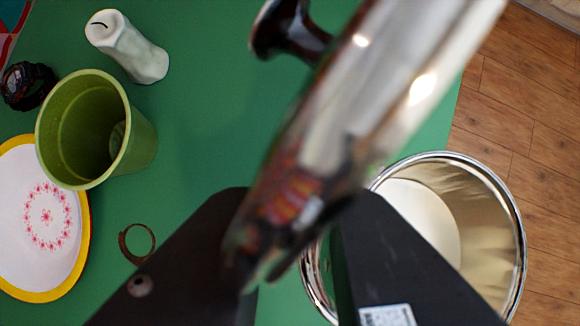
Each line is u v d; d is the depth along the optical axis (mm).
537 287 1158
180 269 70
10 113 380
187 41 380
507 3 1273
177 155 368
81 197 318
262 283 353
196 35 380
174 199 364
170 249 75
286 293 352
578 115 1219
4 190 345
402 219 85
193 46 379
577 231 1173
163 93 375
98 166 331
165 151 369
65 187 255
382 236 79
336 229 91
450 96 367
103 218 364
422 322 56
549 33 1257
